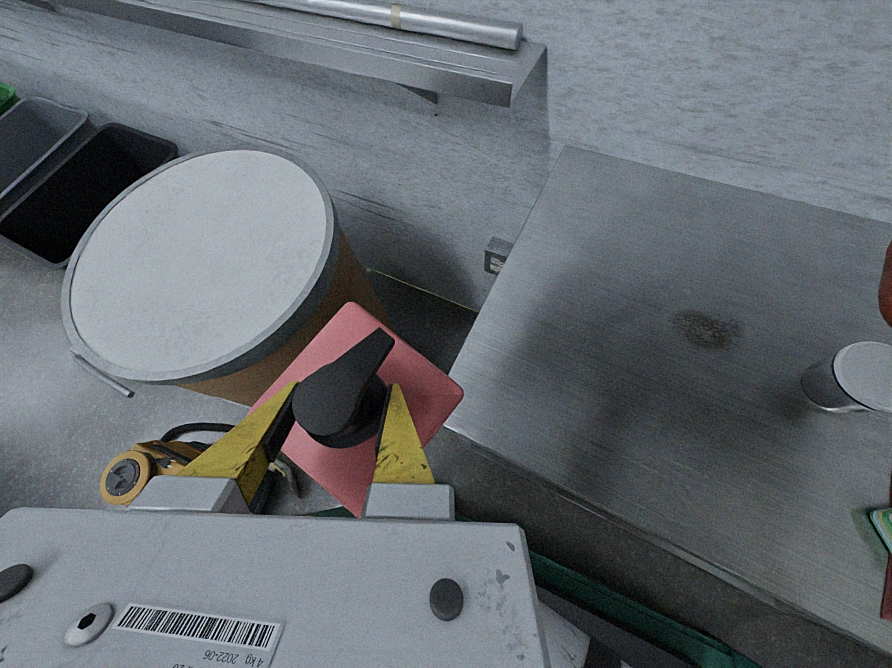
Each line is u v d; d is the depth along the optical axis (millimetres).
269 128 1088
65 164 1088
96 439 1522
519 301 560
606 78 552
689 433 461
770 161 546
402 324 1572
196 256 701
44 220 1094
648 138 600
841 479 424
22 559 66
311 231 693
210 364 592
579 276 565
